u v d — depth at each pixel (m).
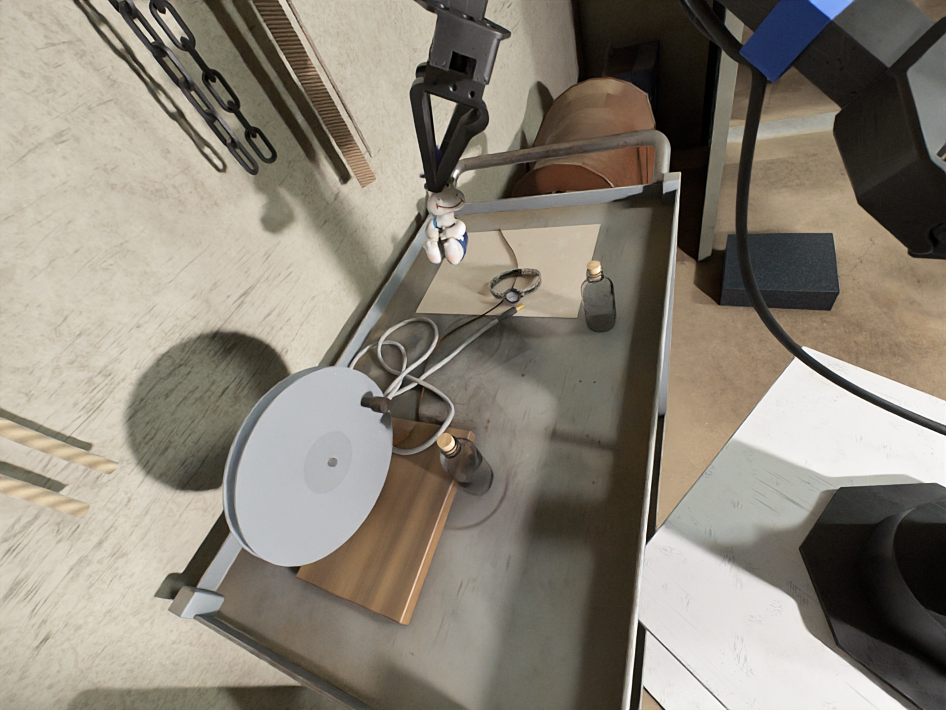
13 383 0.343
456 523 0.428
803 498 0.452
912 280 1.321
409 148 0.802
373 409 0.391
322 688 0.352
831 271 1.331
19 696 0.359
